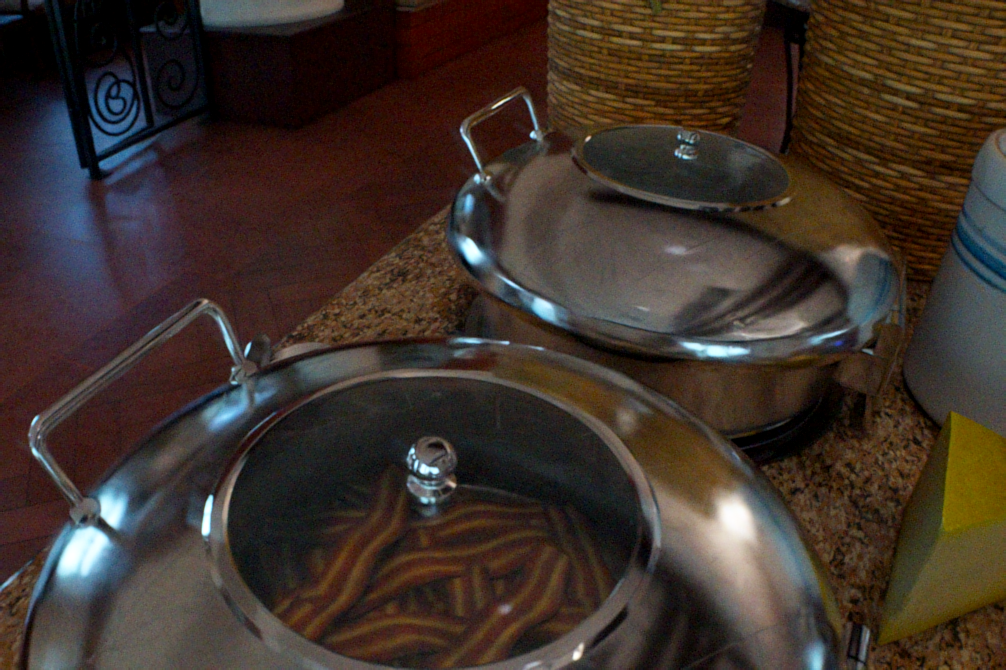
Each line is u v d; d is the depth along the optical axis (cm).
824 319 57.2
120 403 228.1
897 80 78.9
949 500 47.7
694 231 59.5
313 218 315.9
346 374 45.0
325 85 405.0
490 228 66.1
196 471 39.6
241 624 32.2
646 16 90.6
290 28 376.8
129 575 35.5
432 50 472.0
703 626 32.5
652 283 57.9
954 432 53.2
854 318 58.2
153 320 261.5
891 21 76.0
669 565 34.2
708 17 89.9
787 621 34.1
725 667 31.5
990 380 63.6
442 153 367.2
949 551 47.5
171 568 35.0
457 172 349.2
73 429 219.8
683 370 61.9
